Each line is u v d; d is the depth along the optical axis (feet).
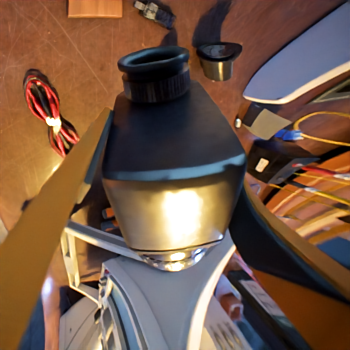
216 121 0.167
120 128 0.202
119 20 0.856
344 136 1.901
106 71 0.955
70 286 1.937
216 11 0.959
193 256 0.225
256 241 0.167
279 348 13.970
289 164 1.475
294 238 0.166
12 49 0.779
